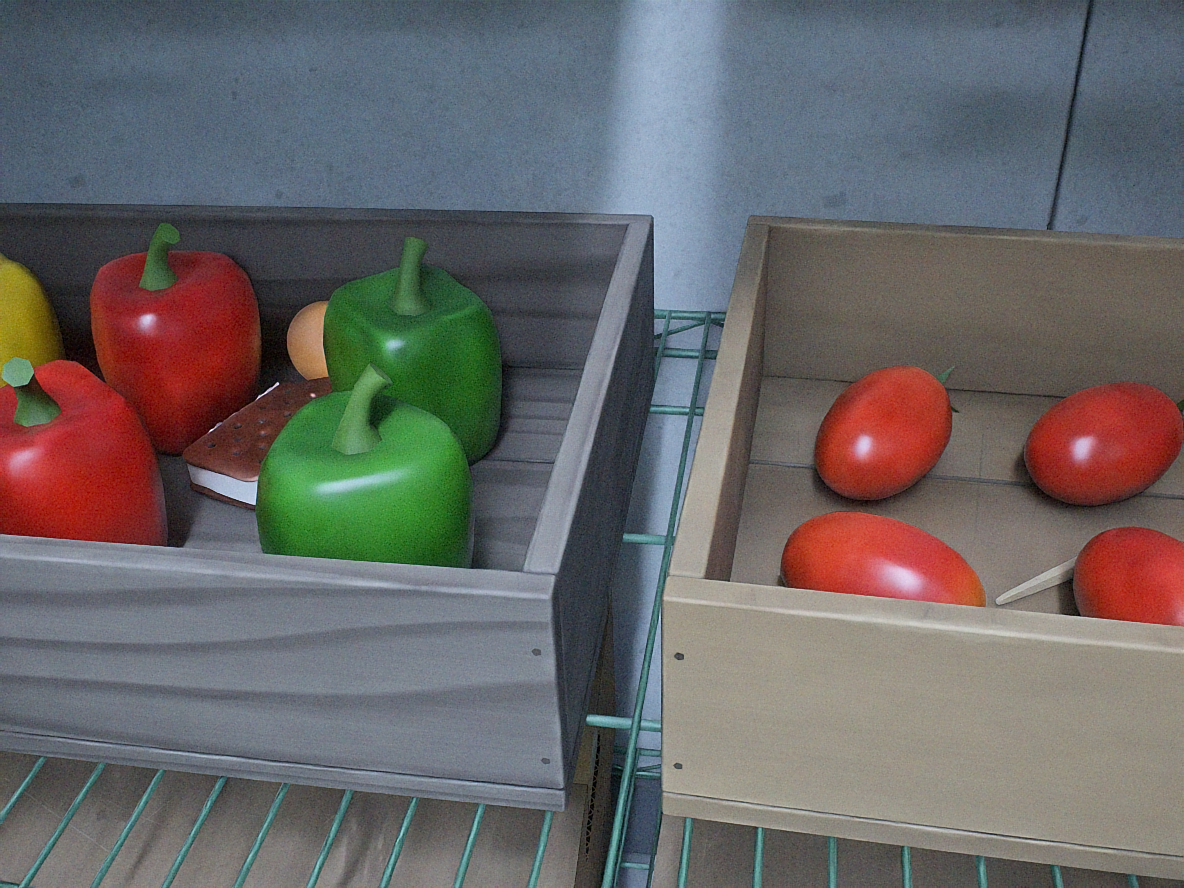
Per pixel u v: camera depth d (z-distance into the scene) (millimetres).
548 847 569
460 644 367
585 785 600
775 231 582
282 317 650
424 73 695
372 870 560
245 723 404
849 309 597
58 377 476
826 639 344
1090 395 508
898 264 578
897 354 605
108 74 728
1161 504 522
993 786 364
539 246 603
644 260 563
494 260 612
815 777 377
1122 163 655
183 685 398
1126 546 428
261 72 711
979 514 521
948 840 381
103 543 380
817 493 539
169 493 556
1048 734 347
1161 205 665
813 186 694
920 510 525
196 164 753
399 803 594
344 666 380
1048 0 615
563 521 381
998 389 605
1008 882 686
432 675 376
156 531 486
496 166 720
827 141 678
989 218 686
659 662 929
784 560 451
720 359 467
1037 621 333
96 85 734
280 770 415
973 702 346
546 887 549
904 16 632
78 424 448
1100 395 505
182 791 605
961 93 650
